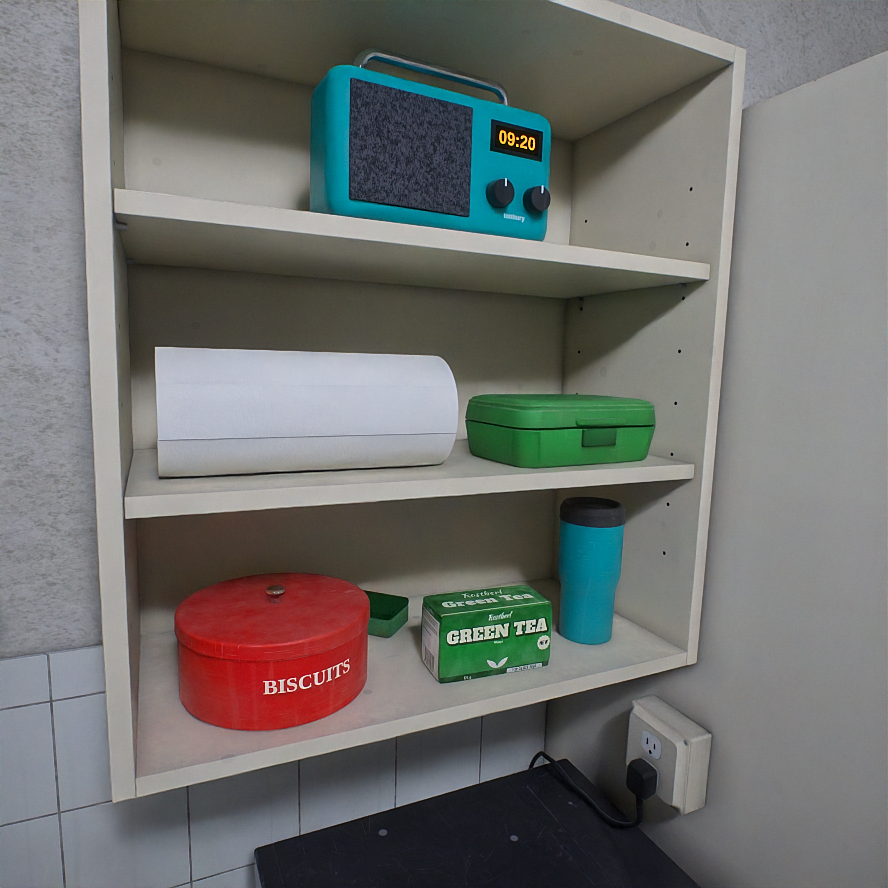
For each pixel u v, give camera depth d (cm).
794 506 65.4
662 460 76.2
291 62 70.6
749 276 69.5
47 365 71.3
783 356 66.0
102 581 47.6
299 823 91.3
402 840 80.8
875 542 57.9
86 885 79.6
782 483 66.6
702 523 74.4
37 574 73.6
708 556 75.9
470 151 63.1
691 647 76.4
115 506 47.3
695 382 73.9
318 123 59.6
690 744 74.3
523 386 95.2
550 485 65.7
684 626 76.5
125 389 58.7
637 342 82.6
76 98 69.1
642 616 83.2
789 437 65.7
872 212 57.2
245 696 56.9
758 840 70.2
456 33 63.4
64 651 75.4
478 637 67.7
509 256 60.2
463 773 102.7
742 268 70.3
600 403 70.4
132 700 51.6
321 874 75.0
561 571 78.4
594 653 75.2
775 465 67.3
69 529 74.4
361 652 64.1
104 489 46.8
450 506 92.5
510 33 63.1
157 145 70.5
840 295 60.2
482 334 91.1
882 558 57.4
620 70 70.3
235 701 57.0
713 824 76.1
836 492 61.2
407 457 63.5
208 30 63.9
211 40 65.9
